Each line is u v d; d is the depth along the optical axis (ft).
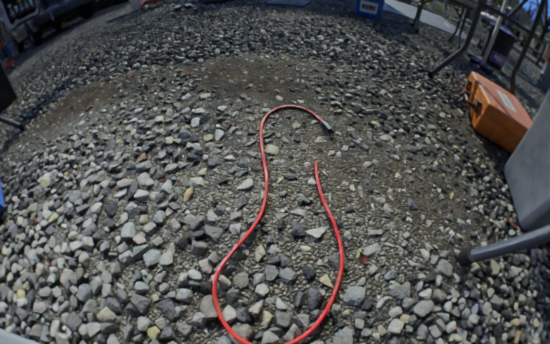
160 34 4.249
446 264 1.017
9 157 1.785
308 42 3.342
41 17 8.622
